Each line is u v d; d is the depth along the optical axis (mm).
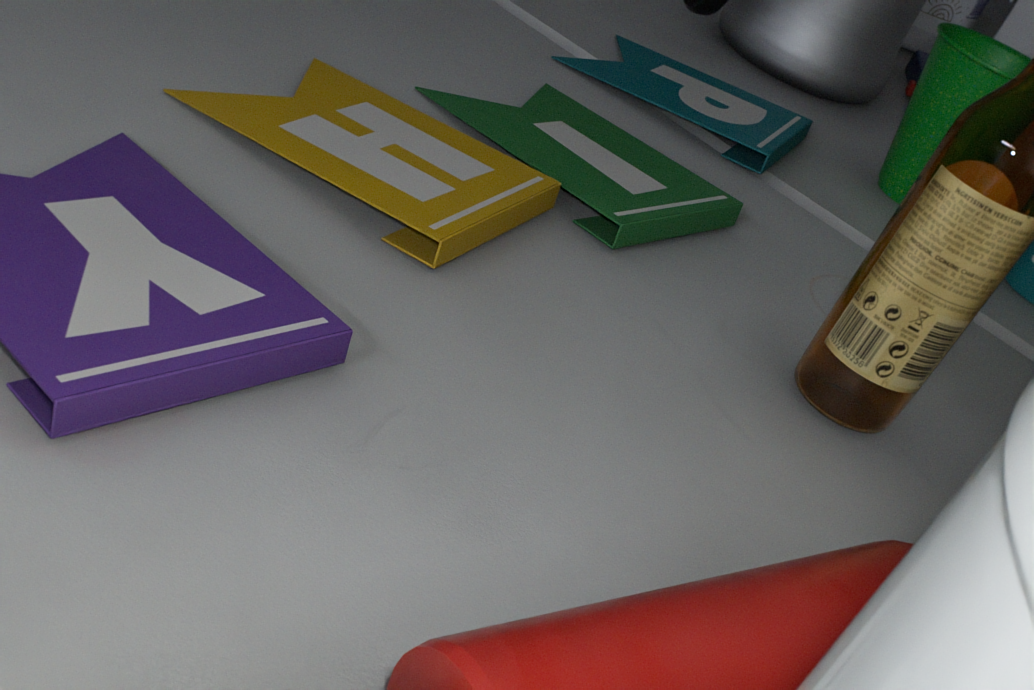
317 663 291
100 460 319
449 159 523
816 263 613
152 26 549
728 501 412
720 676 272
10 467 305
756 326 529
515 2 783
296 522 327
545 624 267
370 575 321
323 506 336
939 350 455
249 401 361
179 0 584
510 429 399
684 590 296
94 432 326
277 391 370
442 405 395
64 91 471
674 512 395
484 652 250
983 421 536
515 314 460
